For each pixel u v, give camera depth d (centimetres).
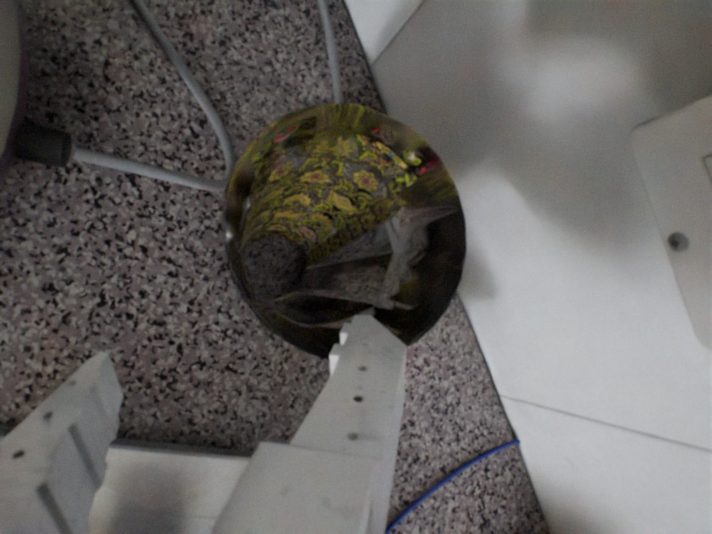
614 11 16.0
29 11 23.4
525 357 28.1
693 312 13.9
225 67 27.0
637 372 21.1
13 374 21.7
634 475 23.7
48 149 19.0
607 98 17.5
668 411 20.4
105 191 24.0
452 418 30.6
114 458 21.6
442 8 23.2
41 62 23.4
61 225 23.1
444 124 26.5
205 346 25.2
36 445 7.9
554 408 27.5
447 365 30.8
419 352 30.1
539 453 30.6
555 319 24.6
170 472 22.5
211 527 22.9
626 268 19.6
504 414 32.3
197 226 25.6
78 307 23.1
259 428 25.8
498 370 31.2
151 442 23.4
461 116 25.0
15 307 22.0
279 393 26.4
